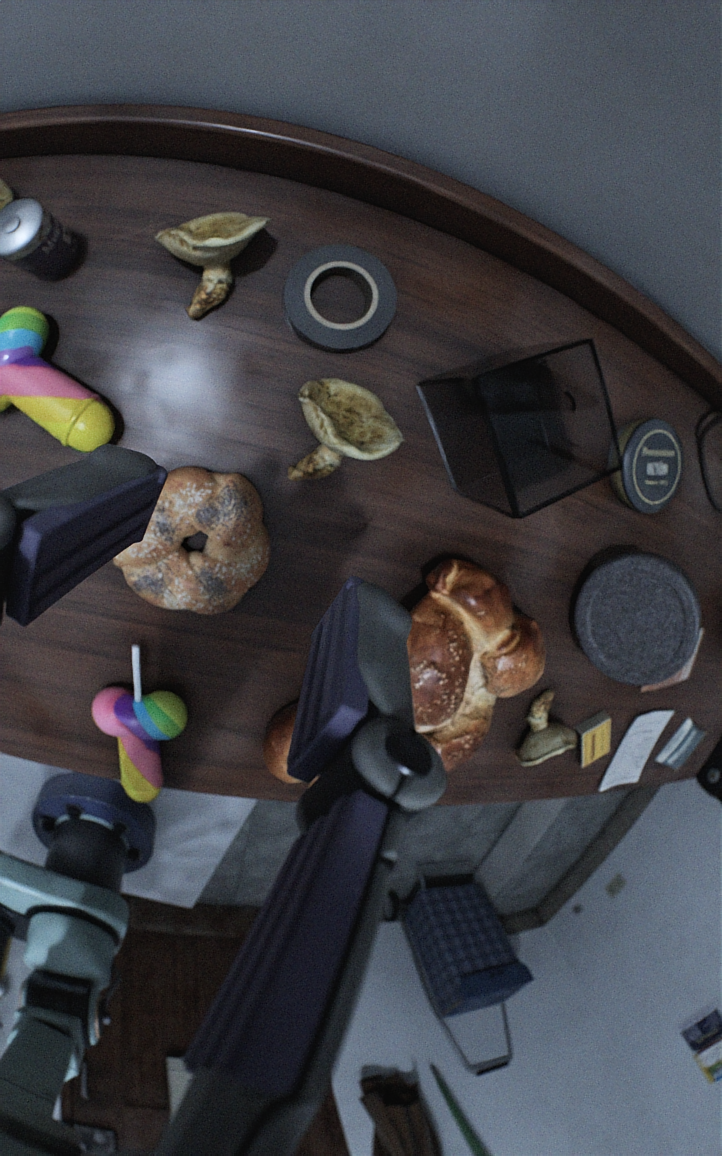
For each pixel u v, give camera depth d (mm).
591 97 85
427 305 242
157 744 295
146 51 87
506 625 285
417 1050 1126
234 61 104
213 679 308
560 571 335
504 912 1824
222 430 249
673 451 291
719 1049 643
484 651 290
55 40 58
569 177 149
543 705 368
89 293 198
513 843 1714
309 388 231
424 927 1515
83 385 219
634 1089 825
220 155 170
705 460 322
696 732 478
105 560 67
